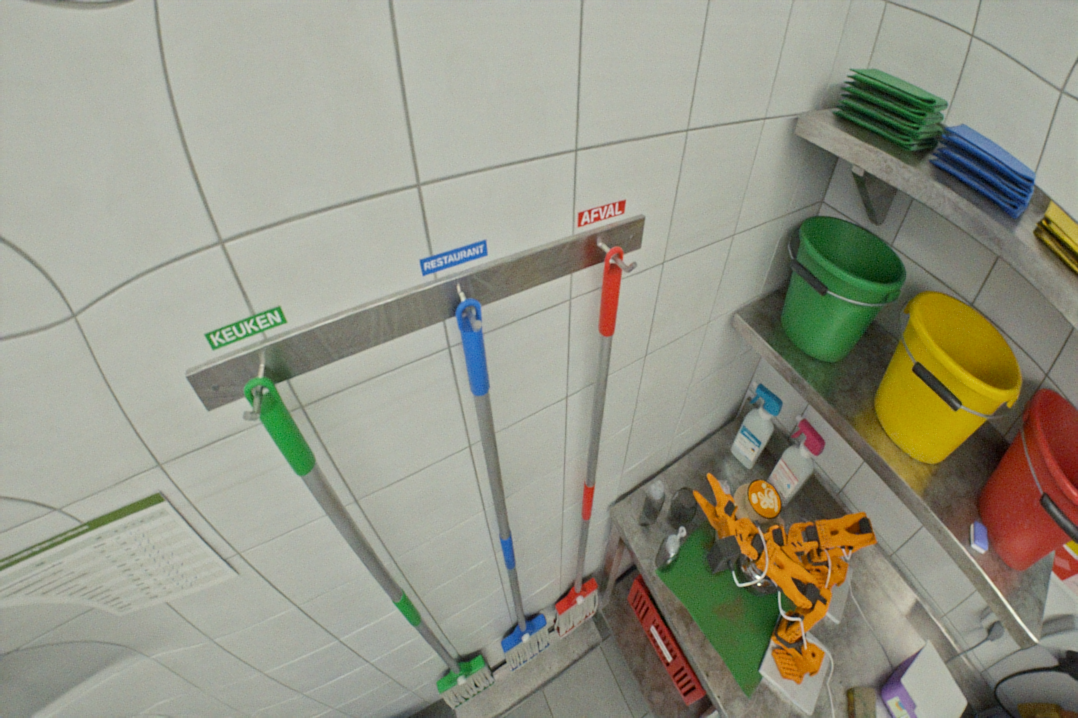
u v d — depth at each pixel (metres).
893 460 0.623
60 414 0.237
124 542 0.336
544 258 0.507
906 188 0.505
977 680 0.629
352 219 0.363
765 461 1.188
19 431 0.224
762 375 1.214
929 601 0.807
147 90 0.211
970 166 0.457
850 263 0.823
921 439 0.597
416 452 0.575
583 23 0.390
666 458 1.188
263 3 0.241
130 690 0.445
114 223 0.230
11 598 0.280
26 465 0.237
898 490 0.606
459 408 0.579
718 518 0.799
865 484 0.950
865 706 0.697
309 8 0.262
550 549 1.061
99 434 0.277
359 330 0.413
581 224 0.525
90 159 0.191
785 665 0.778
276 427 0.363
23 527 0.258
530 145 0.429
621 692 1.440
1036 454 0.417
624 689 1.446
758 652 0.826
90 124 0.181
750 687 0.776
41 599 0.295
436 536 0.723
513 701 1.393
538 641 1.354
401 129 0.348
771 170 0.714
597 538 1.228
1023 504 0.432
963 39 0.541
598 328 0.604
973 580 0.484
